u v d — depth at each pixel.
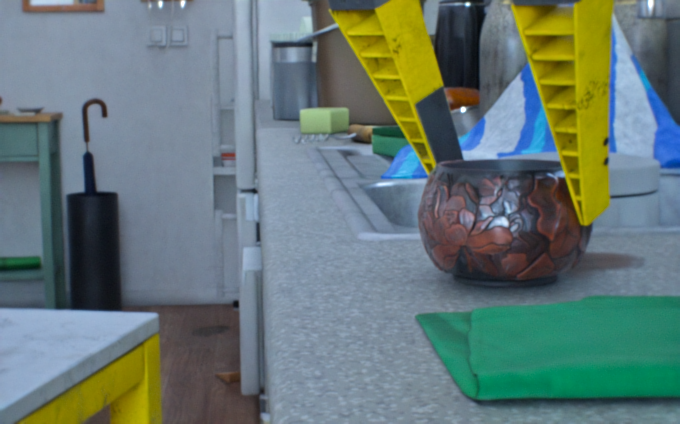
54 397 0.861
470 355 0.485
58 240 5.153
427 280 0.670
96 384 0.934
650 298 0.569
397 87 0.693
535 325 0.524
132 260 5.236
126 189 5.199
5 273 4.969
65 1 5.080
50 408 0.856
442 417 0.418
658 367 0.432
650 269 0.694
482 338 0.512
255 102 3.256
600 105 0.603
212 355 4.375
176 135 5.186
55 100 5.135
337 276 0.685
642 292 0.629
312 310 0.595
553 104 0.601
